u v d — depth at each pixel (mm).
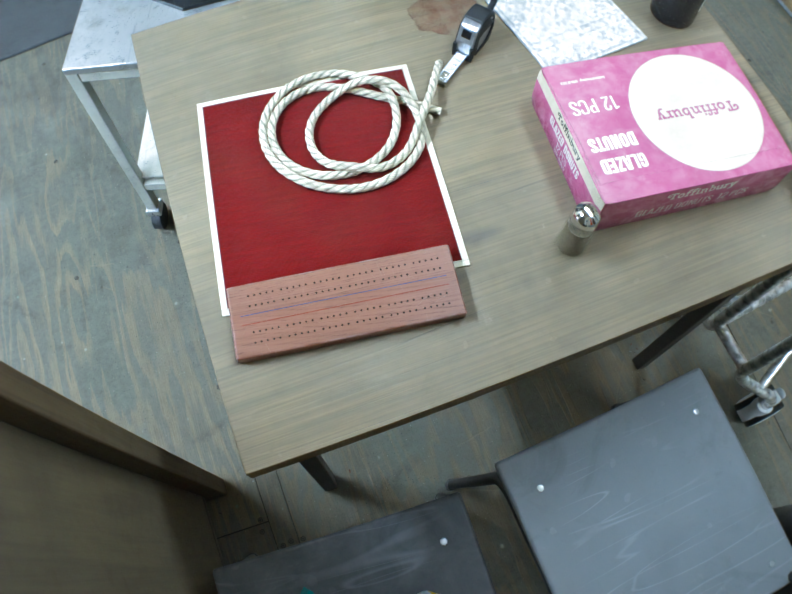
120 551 770
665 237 802
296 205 819
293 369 741
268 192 827
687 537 937
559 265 788
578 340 751
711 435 998
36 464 633
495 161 846
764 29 1945
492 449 1442
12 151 1771
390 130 862
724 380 1493
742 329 1542
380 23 943
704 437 997
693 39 936
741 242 799
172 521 1040
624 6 961
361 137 858
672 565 922
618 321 760
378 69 904
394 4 958
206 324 763
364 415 721
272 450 706
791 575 900
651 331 1544
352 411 722
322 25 942
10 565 507
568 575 922
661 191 748
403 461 1434
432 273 763
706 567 918
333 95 869
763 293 1086
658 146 773
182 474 1089
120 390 1498
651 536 940
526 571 1338
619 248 797
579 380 1500
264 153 842
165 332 1554
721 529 940
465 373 738
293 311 747
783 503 1375
